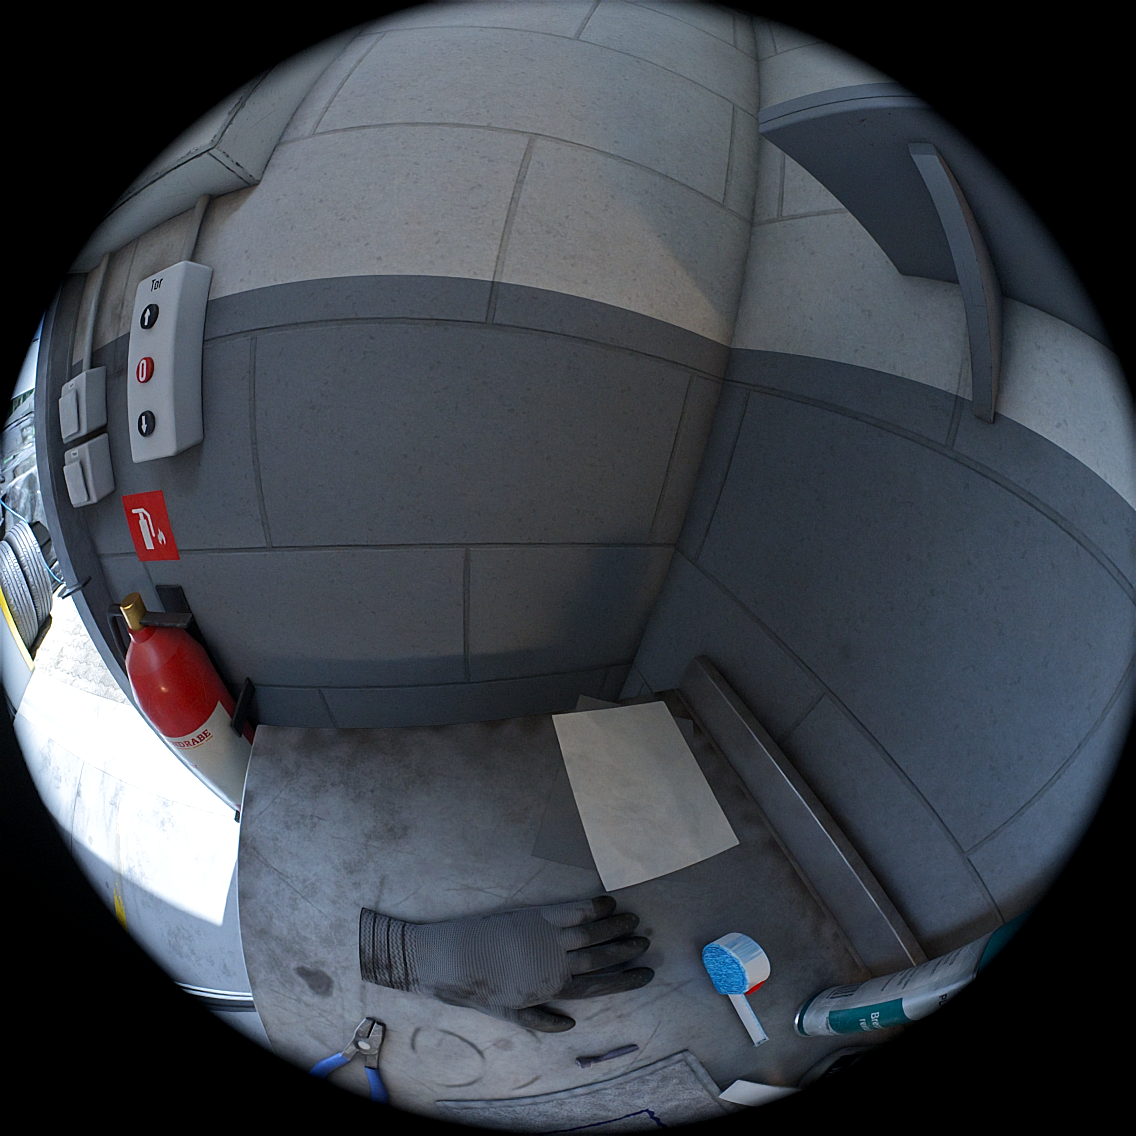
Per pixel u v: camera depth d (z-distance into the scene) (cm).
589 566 48.8
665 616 54.8
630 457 42.2
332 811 21.9
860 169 6.0
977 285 5.5
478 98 12.2
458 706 55.4
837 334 23.7
